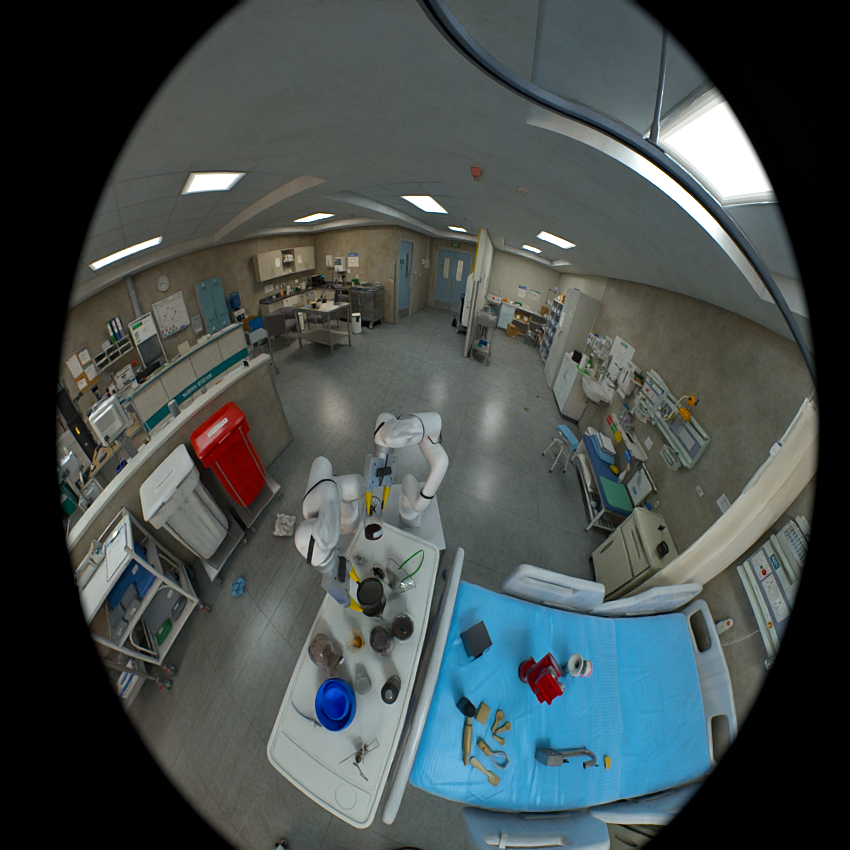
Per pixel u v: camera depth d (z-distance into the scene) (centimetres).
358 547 76.4
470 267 684.3
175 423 80.1
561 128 45.0
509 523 192.9
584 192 80.8
